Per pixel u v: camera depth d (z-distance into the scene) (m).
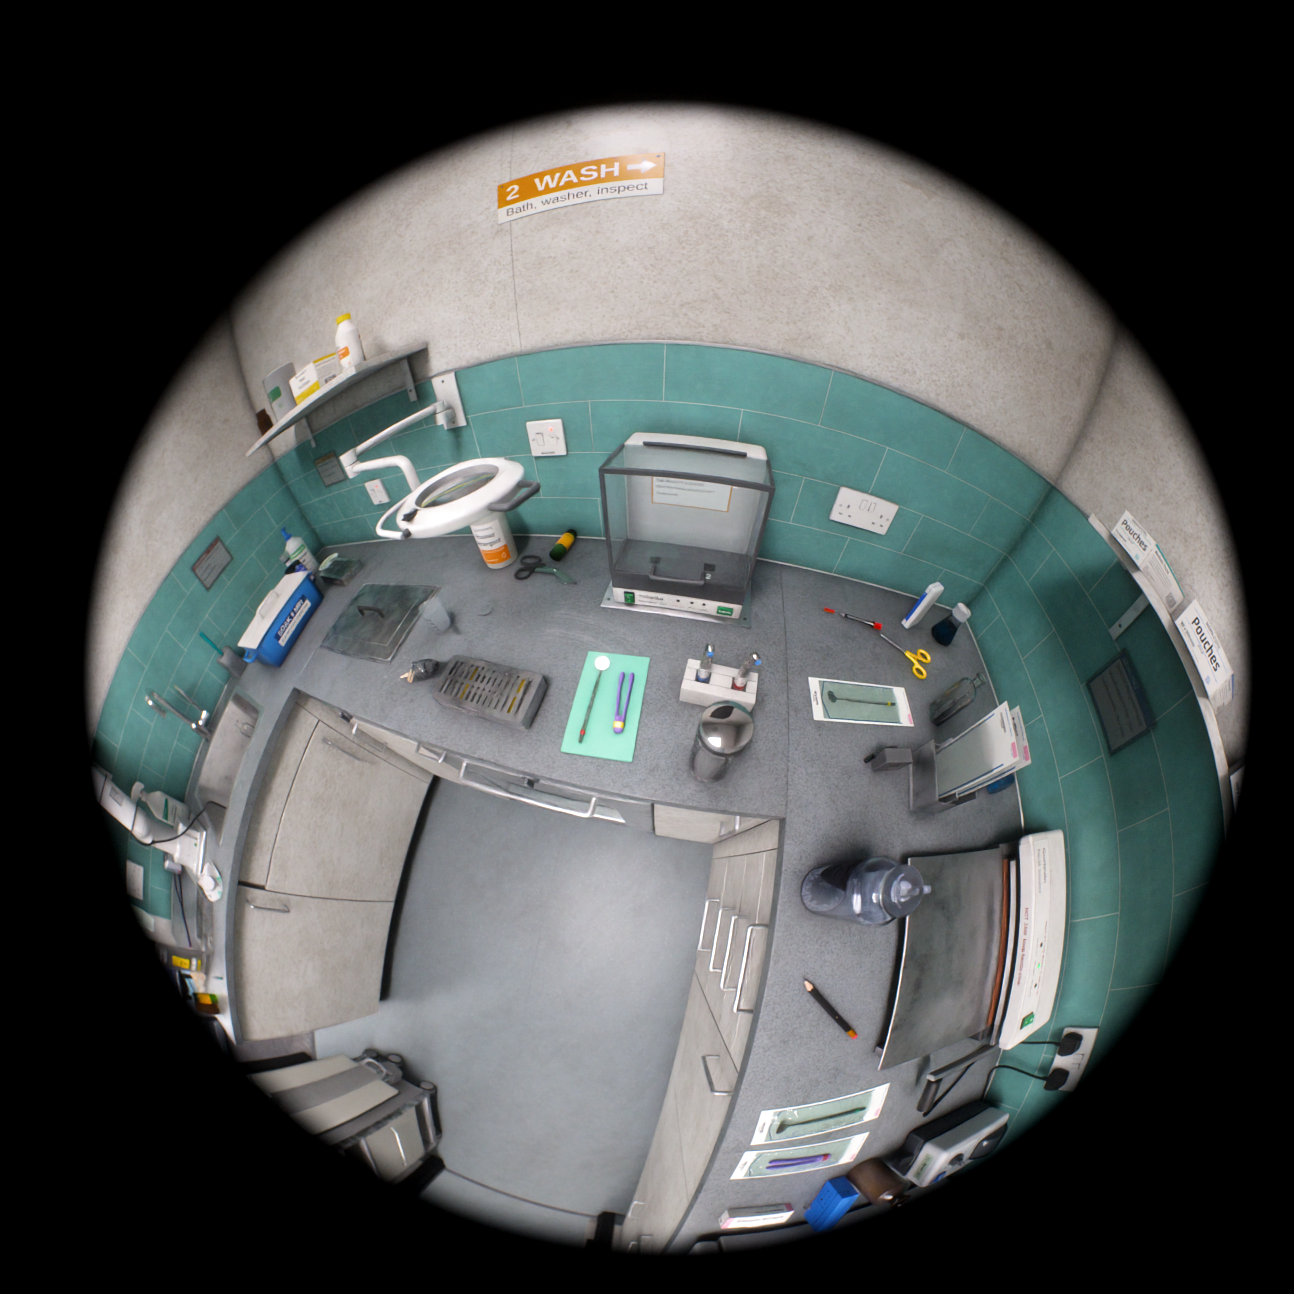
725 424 0.522
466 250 0.182
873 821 0.454
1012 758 0.279
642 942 1.029
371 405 0.447
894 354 0.314
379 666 0.582
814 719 0.552
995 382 0.256
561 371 0.451
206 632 0.392
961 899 0.324
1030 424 0.276
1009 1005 0.157
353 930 0.643
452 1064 0.572
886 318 0.260
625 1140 0.441
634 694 0.566
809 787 0.488
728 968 0.558
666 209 0.160
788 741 0.532
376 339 0.299
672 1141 0.298
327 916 0.548
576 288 0.304
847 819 0.458
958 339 0.228
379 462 0.327
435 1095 0.417
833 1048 0.250
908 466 0.486
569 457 0.622
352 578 0.756
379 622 0.641
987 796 0.461
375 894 0.808
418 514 0.301
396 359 0.335
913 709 0.569
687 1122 0.312
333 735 0.705
